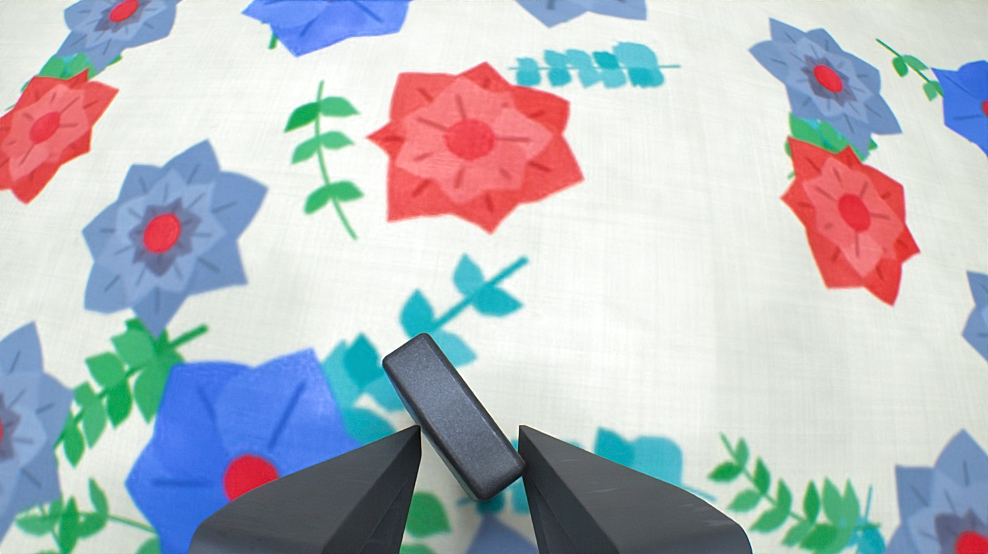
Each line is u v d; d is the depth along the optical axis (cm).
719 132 21.4
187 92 21.4
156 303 17.7
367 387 16.9
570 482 9.4
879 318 18.4
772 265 19.1
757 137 21.5
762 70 23.2
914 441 16.5
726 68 23.0
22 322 17.0
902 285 19.0
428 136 20.7
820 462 16.2
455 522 15.4
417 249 18.8
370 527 9.0
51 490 14.7
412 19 23.2
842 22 25.6
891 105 23.2
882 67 24.4
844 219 20.1
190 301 17.7
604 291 18.5
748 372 17.5
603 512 7.9
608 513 7.9
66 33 23.3
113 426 15.8
